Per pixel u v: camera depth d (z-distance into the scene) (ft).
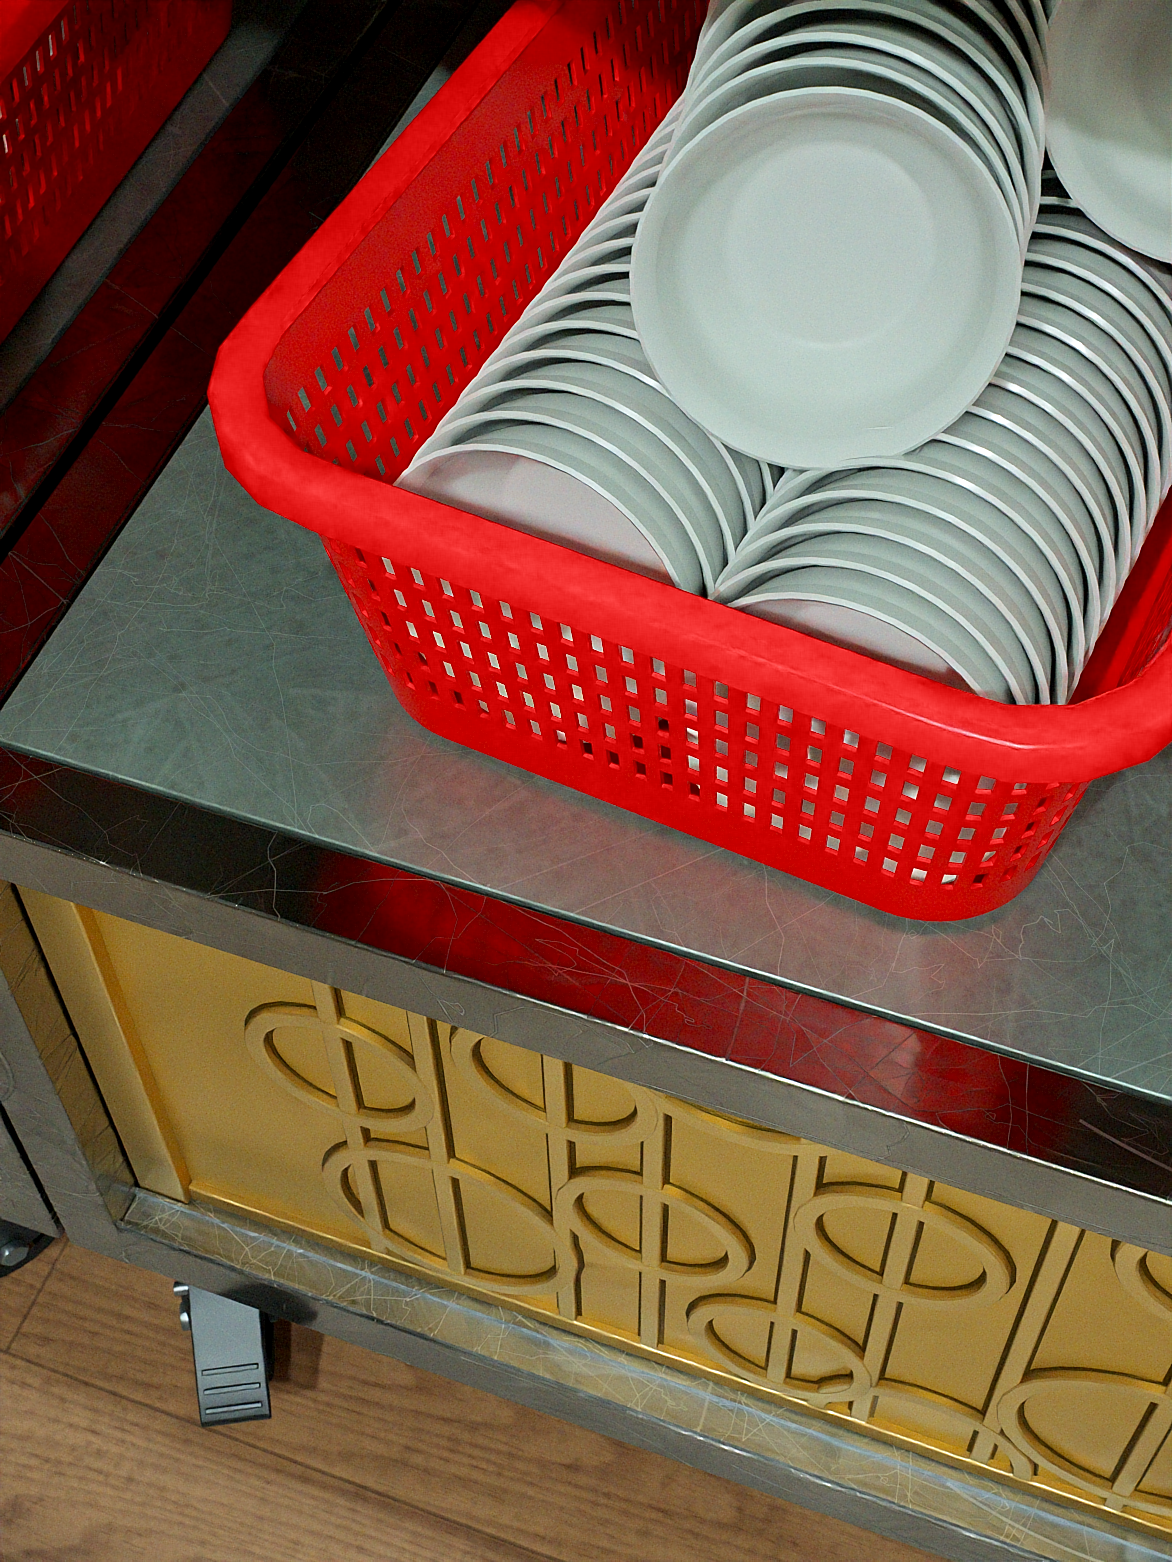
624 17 2.287
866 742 1.751
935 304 1.948
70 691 2.180
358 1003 2.283
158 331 2.517
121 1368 3.214
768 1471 2.696
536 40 2.129
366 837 2.069
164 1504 3.093
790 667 1.638
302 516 1.777
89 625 2.232
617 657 1.823
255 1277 2.828
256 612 2.240
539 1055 2.226
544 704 1.961
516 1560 3.040
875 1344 2.463
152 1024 2.518
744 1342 2.626
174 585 2.264
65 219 2.522
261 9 2.870
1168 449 2.056
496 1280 2.737
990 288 1.866
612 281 2.098
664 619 1.667
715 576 1.977
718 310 1.974
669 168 1.813
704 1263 2.486
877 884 1.956
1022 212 1.856
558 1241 2.554
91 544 2.299
